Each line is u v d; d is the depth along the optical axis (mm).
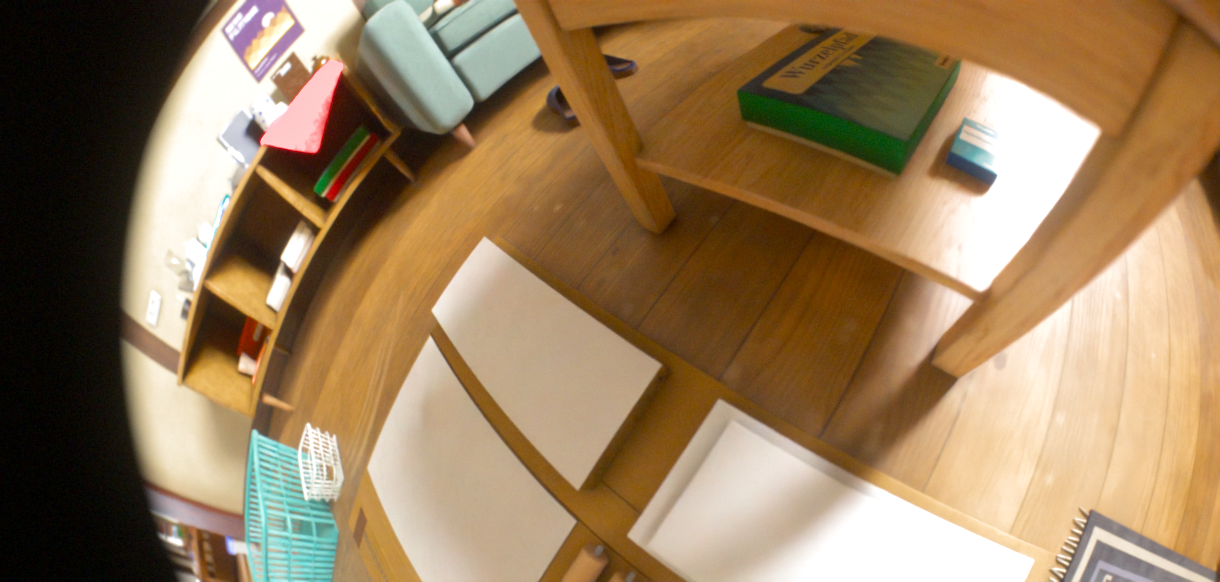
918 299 431
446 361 507
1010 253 279
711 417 370
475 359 453
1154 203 87
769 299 464
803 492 308
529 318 465
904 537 272
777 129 371
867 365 408
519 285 496
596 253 547
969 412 361
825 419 390
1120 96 72
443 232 690
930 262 289
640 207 484
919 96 311
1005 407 353
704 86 465
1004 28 91
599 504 378
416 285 630
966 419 358
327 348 656
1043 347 370
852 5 127
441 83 611
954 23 106
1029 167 498
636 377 402
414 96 567
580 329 442
